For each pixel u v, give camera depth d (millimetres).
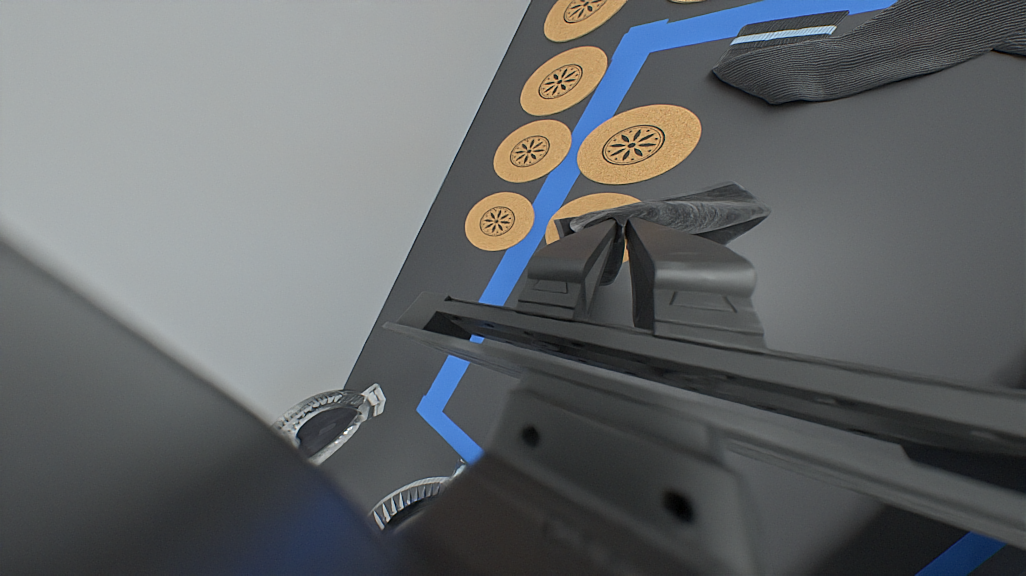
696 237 72
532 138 263
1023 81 118
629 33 224
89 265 151
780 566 137
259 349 260
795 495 138
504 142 283
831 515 130
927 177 128
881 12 142
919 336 123
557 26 265
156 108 141
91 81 123
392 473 312
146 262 168
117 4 119
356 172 243
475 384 262
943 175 126
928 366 121
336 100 202
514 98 287
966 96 125
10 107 113
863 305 134
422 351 313
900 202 132
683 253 63
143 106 138
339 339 339
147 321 184
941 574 112
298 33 167
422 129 273
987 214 118
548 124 254
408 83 237
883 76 137
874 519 123
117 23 121
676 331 52
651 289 64
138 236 160
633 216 114
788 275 150
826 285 142
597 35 241
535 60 278
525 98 275
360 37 193
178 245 176
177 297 190
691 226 136
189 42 138
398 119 247
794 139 157
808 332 143
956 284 120
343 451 375
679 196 183
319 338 312
